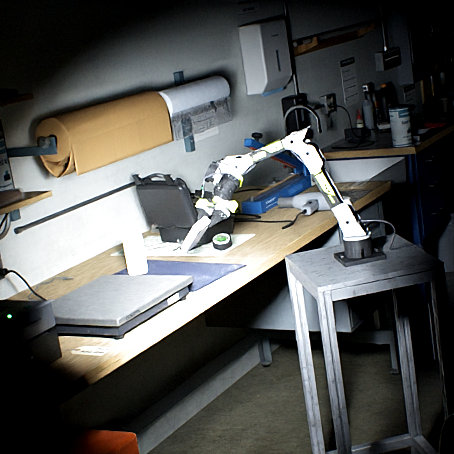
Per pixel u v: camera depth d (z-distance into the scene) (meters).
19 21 3.637
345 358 4.995
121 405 4.128
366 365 4.863
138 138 3.724
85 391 3.931
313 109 5.186
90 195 3.973
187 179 4.574
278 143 3.288
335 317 4.241
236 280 3.335
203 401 4.666
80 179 3.922
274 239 3.769
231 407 4.617
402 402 4.383
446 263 6.109
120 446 3.061
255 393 4.735
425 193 5.550
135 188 4.231
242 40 4.972
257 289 4.400
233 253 3.658
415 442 3.713
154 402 4.329
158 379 4.357
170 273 3.504
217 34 4.815
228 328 4.867
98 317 2.891
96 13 4.021
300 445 4.126
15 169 3.610
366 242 3.303
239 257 3.589
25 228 3.621
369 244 3.313
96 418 3.987
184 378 4.531
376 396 4.487
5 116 3.569
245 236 3.869
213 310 4.551
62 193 3.829
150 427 4.301
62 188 3.829
